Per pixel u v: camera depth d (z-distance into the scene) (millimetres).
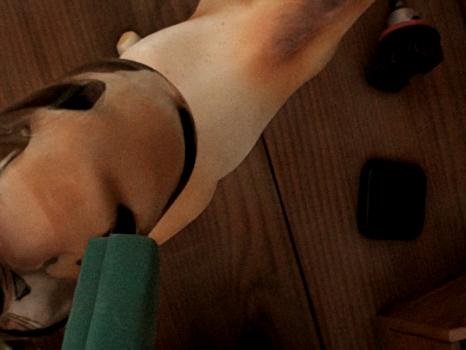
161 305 374
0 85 336
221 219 389
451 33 462
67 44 351
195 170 239
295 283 410
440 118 458
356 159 428
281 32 252
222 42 255
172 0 375
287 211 407
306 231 413
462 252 468
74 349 111
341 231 424
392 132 440
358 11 261
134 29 366
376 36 434
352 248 428
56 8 348
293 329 410
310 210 414
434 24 455
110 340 112
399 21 413
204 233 385
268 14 254
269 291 403
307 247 414
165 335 375
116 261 129
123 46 355
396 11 418
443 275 461
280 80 259
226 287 391
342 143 424
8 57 338
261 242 400
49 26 346
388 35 408
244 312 396
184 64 248
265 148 403
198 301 384
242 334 396
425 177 442
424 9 452
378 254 436
